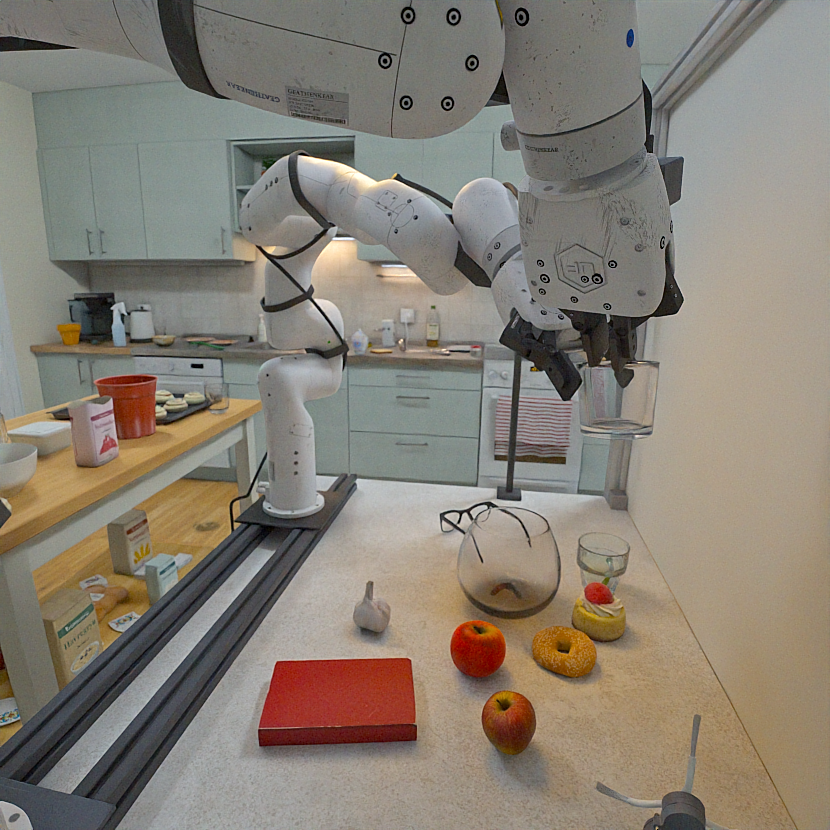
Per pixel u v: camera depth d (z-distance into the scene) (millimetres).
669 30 2309
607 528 1108
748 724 587
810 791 462
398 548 1012
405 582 896
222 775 529
